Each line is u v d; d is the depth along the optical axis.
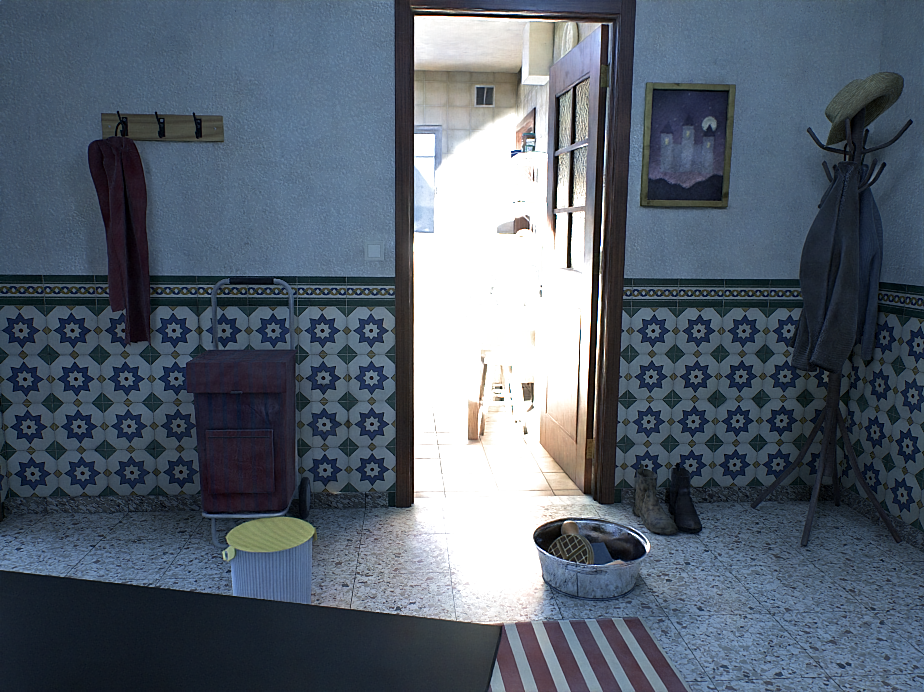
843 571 2.574
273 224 2.920
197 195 2.882
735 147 3.003
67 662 0.718
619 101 2.930
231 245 2.920
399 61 2.847
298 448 3.066
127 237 2.841
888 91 2.641
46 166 2.826
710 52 2.938
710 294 3.090
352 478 3.103
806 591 2.426
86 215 2.864
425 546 2.744
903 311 2.853
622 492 3.188
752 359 3.148
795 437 3.217
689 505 2.975
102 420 2.990
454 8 2.834
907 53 2.829
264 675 0.700
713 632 2.169
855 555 2.705
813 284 2.653
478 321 4.069
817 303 2.644
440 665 0.719
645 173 2.973
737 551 2.728
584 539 2.430
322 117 2.871
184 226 2.896
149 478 3.041
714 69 2.949
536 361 4.907
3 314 2.899
